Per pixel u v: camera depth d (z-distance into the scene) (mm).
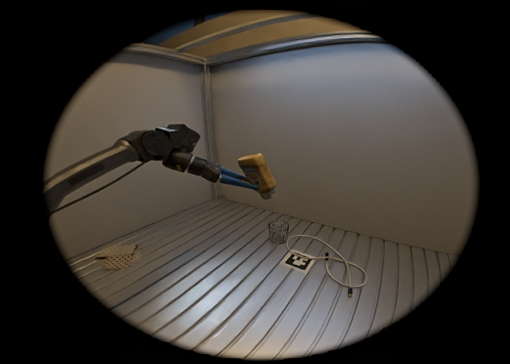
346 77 611
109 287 485
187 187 1015
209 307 456
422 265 580
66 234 568
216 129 1017
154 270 586
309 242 750
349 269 594
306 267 611
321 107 698
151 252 680
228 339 365
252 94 827
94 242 666
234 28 545
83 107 533
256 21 499
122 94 631
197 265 616
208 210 1035
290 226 873
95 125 588
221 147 1046
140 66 645
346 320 409
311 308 464
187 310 451
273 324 410
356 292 498
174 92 808
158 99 757
